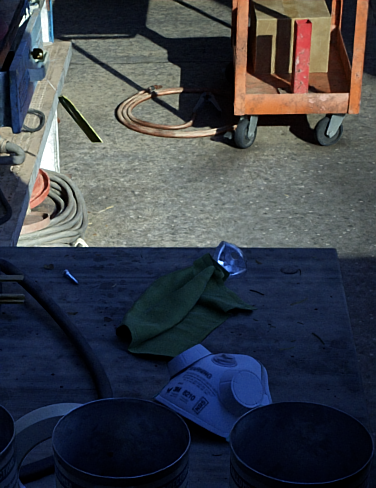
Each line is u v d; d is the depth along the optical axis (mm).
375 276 3420
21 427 983
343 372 1215
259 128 4396
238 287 1375
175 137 4358
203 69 4968
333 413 922
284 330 1291
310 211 3795
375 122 4379
